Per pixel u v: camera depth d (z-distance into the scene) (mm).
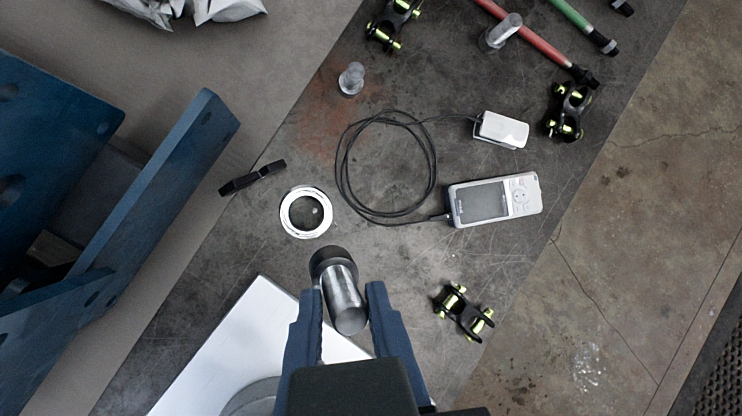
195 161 377
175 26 441
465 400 1439
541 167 516
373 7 483
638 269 1567
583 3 531
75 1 424
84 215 318
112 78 429
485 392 1452
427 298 488
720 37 1651
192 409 425
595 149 530
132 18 433
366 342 474
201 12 375
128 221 313
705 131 1631
